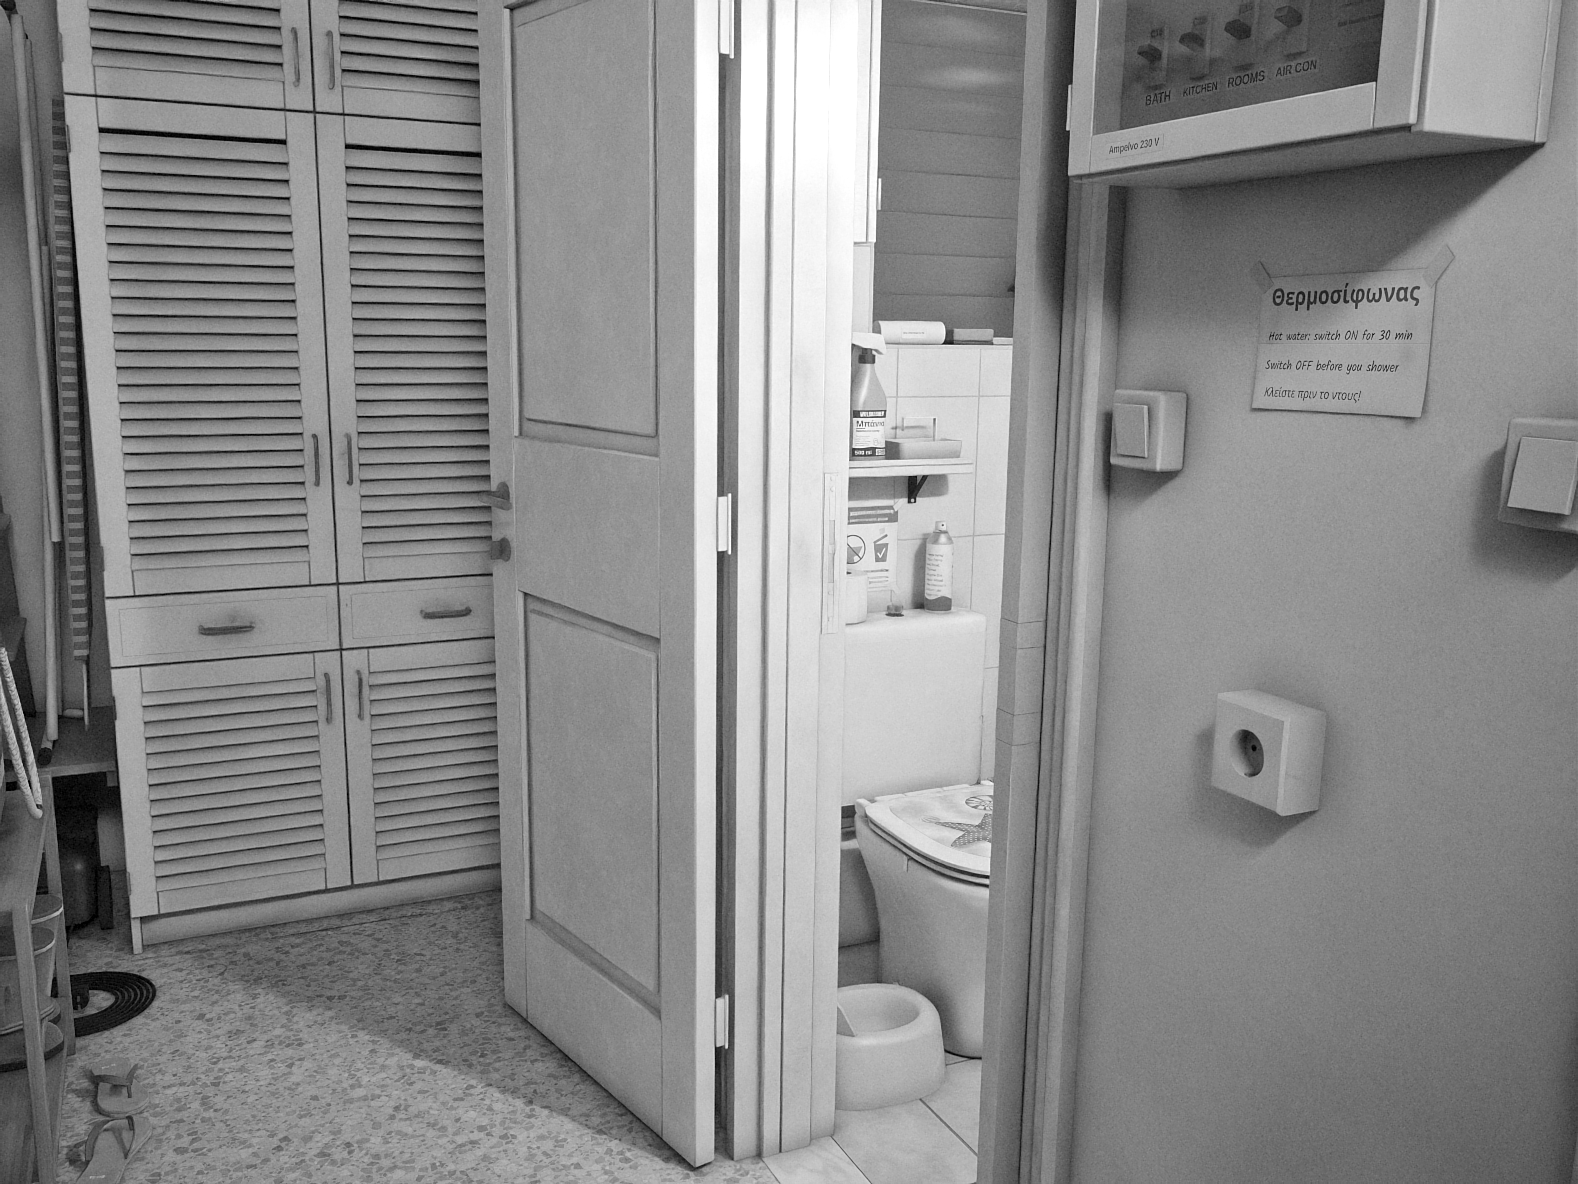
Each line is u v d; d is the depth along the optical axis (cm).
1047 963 145.2
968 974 253.9
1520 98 88.3
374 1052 258.0
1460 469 97.6
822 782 220.2
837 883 224.8
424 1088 246.1
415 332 295.8
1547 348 91.0
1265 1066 119.3
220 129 273.7
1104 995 139.5
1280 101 94.6
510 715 260.3
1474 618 97.4
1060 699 139.9
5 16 300.9
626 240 211.0
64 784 333.1
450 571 308.7
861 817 274.8
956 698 289.9
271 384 287.4
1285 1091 117.4
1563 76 88.7
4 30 301.3
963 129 296.7
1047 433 138.6
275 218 281.8
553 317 232.1
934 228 296.8
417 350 296.7
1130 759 133.2
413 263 293.8
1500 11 86.2
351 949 300.3
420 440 300.9
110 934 306.0
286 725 300.5
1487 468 95.7
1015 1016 150.3
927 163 294.3
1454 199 96.6
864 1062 241.1
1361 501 105.8
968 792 277.0
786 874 218.9
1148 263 126.0
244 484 288.5
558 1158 226.0
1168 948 130.0
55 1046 231.9
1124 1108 137.7
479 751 319.6
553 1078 250.0
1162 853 129.8
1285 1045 117.0
